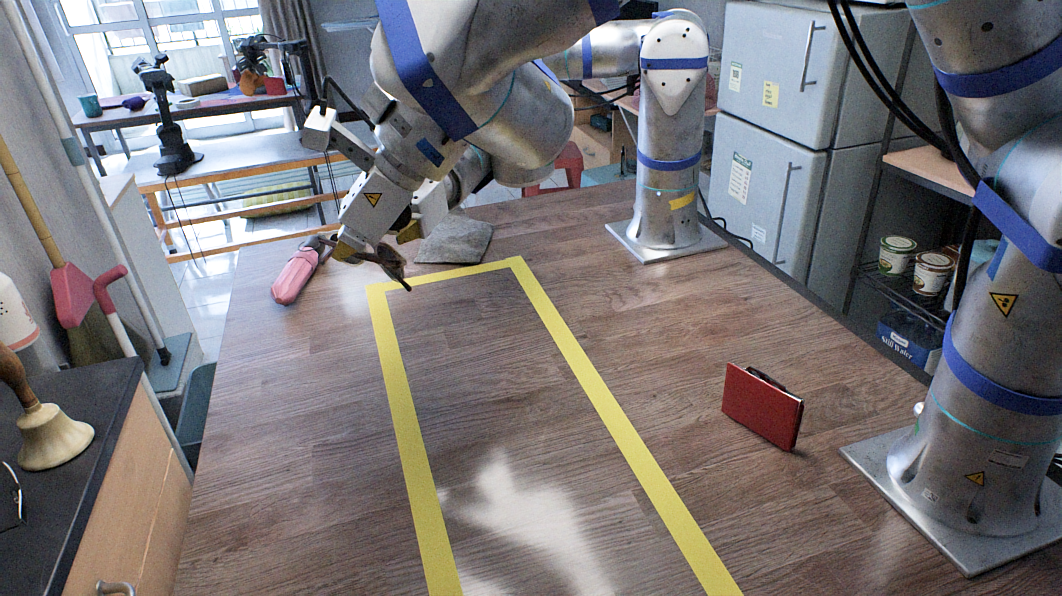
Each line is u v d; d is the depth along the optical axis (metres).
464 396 0.927
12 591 0.605
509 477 0.788
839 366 0.937
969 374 0.620
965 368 0.623
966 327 0.618
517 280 1.215
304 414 0.913
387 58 0.537
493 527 0.724
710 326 1.046
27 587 0.608
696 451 0.808
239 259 1.364
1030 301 0.552
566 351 1.008
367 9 5.080
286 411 0.921
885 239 1.820
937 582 0.634
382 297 1.188
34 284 1.343
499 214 1.492
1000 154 0.575
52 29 4.527
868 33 1.559
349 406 0.923
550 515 0.734
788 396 0.762
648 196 1.246
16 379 0.715
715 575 0.656
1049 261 0.514
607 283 1.186
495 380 0.956
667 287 1.161
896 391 0.883
